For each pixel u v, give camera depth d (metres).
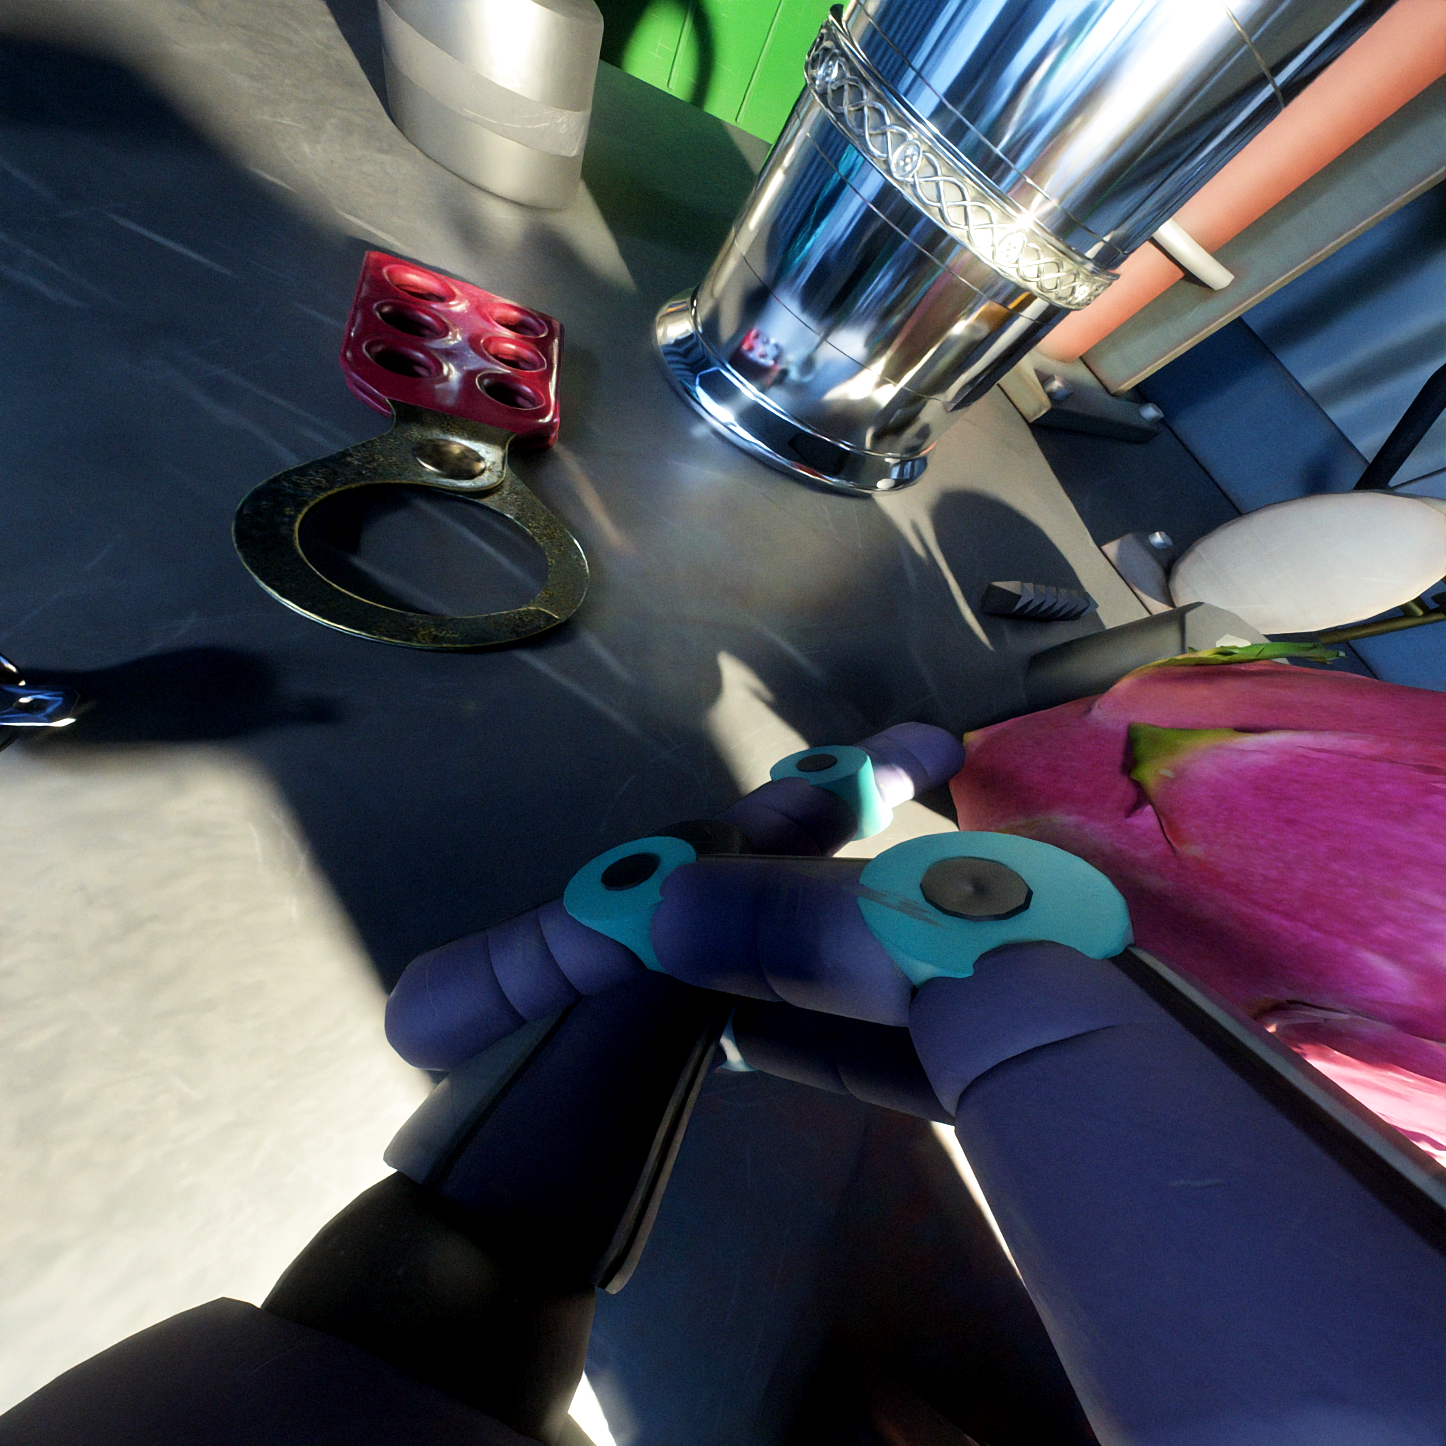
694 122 0.214
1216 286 0.239
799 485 0.144
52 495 0.068
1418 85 0.172
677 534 0.116
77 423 0.073
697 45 0.284
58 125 0.090
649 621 0.103
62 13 0.099
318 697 0.072
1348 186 0.205
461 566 0.090
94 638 0.064
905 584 0.147
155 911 0.057
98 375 0.077
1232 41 0.070
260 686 0.070
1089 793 0.059
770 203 0.103
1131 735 0.060
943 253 0.095
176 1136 0.052
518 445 0.102
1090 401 0.266
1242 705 0.056
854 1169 0.079
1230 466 0.356
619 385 0.127
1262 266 0.230
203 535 0.074
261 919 0.061
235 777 0.065
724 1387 0.062
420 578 0.086
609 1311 0.061
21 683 0.058
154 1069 0.053
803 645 0.119
